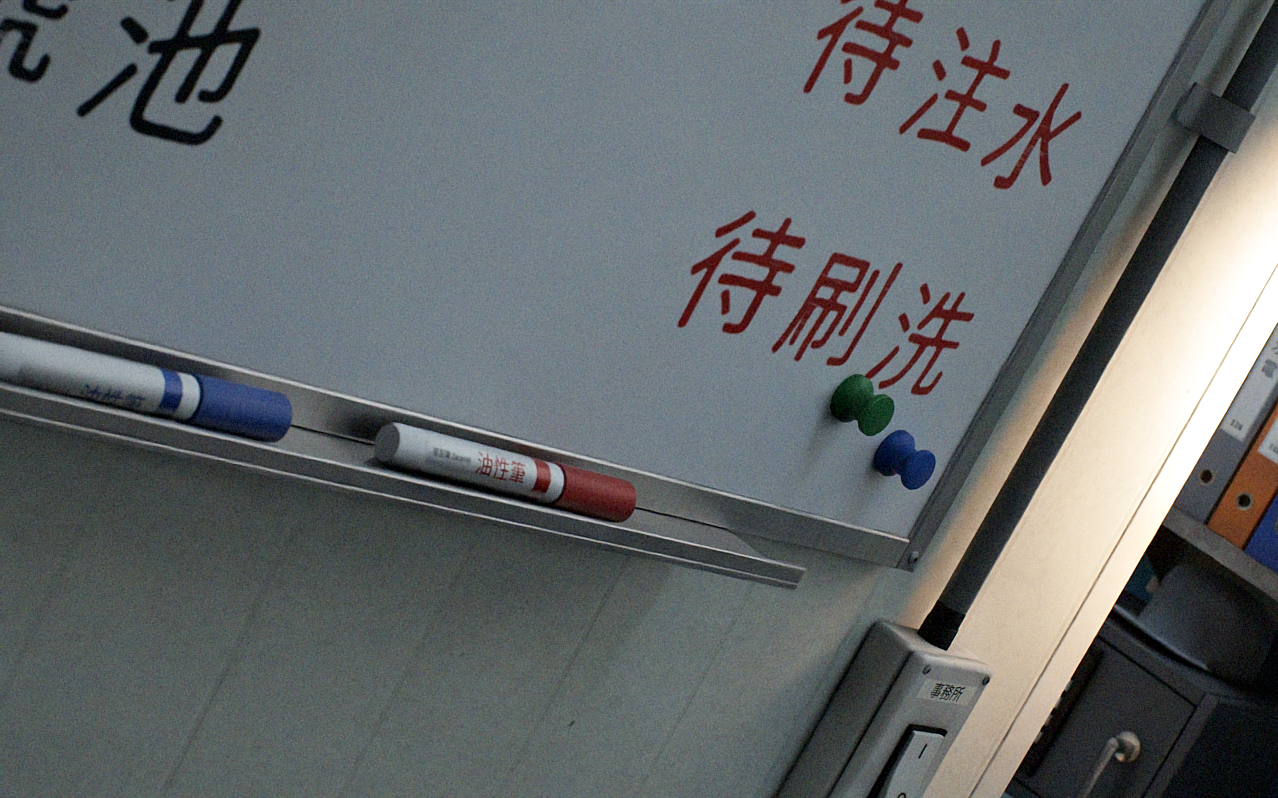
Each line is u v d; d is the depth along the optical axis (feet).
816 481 3.781
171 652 3.112
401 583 3.336
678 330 3.391
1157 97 3.875
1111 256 4.105
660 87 3.135
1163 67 3.859
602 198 3.164
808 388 3.652
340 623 3.294
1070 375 4.109
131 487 2.935
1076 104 3.751
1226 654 10.209
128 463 2.913
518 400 3.246
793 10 3.228
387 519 3.256
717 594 3.831
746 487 3.670
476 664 3.526
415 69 2.852
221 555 3.088
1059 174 3.812
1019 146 3.706
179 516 3.009
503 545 3.437
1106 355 4.091
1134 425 4.428
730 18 3.157
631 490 3.332
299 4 2.697
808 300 3.549
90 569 2.954
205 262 2.786
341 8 2.738
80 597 2.965
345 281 2.942
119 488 2.923
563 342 3.249
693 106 3.192
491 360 3.175
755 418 3.603
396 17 2.796
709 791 4.090
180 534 3.024
